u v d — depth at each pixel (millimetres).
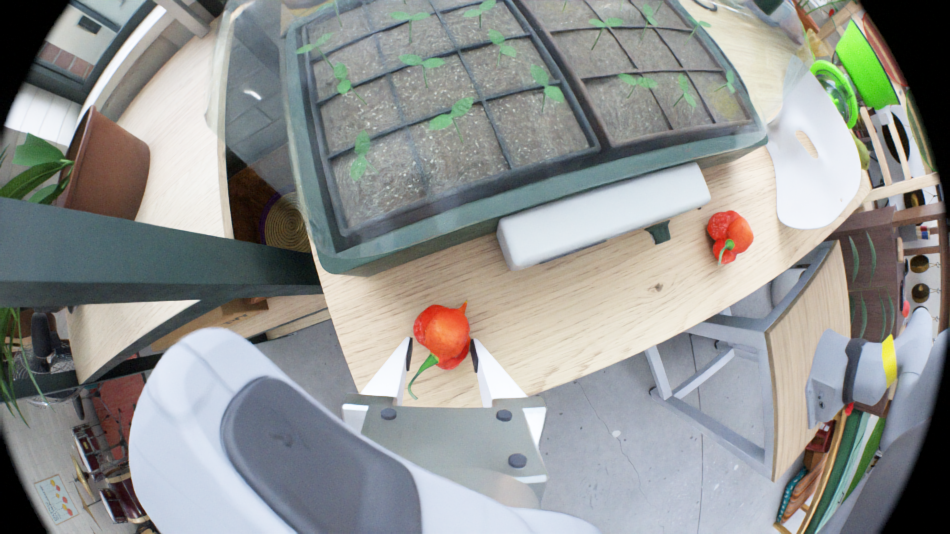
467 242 240
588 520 1065
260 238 577
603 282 234
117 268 87
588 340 234
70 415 855
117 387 1241
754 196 224
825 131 130
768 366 363
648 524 1045
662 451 1050
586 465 1070
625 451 1061
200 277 154
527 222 182
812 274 354
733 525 998
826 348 304
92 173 112
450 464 93
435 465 92
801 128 159
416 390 242
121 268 90
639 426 1059
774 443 349
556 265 236
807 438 327
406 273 243
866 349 179
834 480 454
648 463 1053
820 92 108
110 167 137
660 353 1058
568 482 1073
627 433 1062
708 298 228
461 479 76
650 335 231
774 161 217
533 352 237
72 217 53
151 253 115
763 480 993
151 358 482
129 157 163
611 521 1058
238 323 609
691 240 229
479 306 239
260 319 605
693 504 1030
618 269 233
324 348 1130
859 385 174
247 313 542
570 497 1072
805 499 778
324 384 1130
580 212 180
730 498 1011
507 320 238
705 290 228
